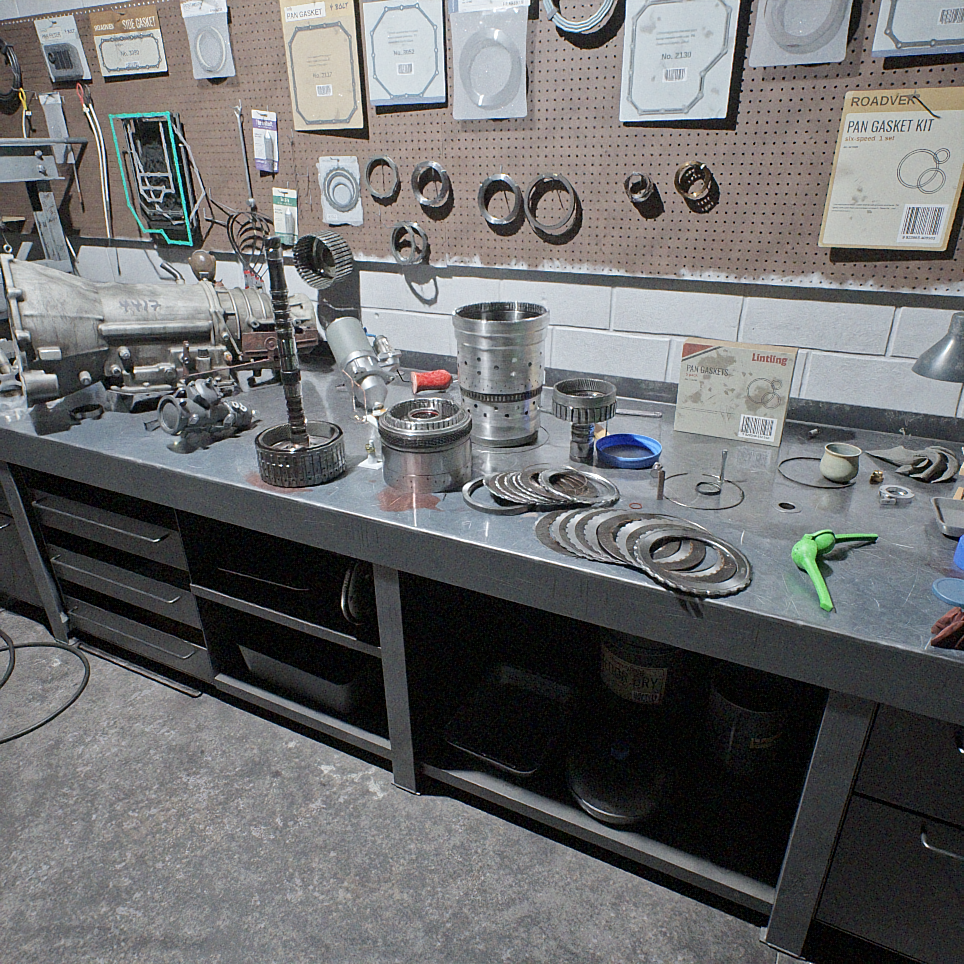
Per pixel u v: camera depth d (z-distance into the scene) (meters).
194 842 1.905
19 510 2.427
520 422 1.998
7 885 1.803
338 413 2.315
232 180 2.763
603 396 1.795
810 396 2.138
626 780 1.804
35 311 2.070
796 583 1.384
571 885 1.775
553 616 2.611
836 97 1.795
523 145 2.198
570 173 2.167
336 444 1.836
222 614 2.323
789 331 2.093
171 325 2.322
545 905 1.730
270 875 1.814
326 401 2.426
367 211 2.542
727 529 1.580
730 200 1.997
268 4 2.398
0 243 3.626
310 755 2.170
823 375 2.098
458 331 1.932
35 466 2.254
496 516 1.655
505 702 2.211
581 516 1.617
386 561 1.695
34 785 2.086
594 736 1.941
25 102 3.020
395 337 2.742
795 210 1.935
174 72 2.682
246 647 2.262
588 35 1.995
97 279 3.395
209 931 1.687
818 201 1.902
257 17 2.436
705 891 1.755
